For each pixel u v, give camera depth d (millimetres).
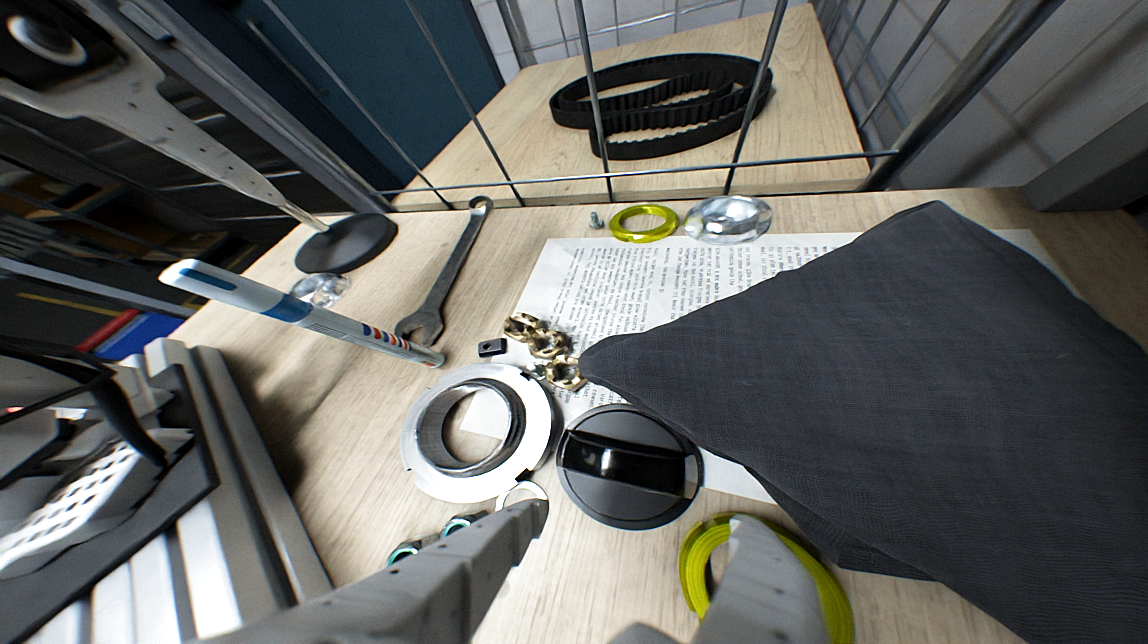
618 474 110
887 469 111
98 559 137
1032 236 163
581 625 117
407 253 306
